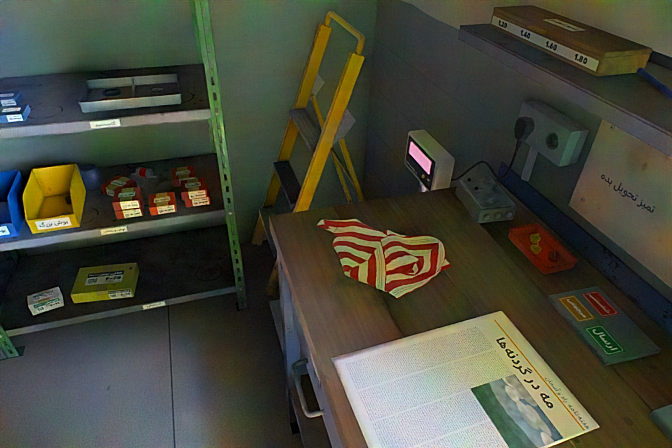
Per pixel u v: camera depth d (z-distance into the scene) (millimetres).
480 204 1150
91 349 1891
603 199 962
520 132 1106
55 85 1626
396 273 985
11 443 1576
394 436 715
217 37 1823
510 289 979
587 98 697
